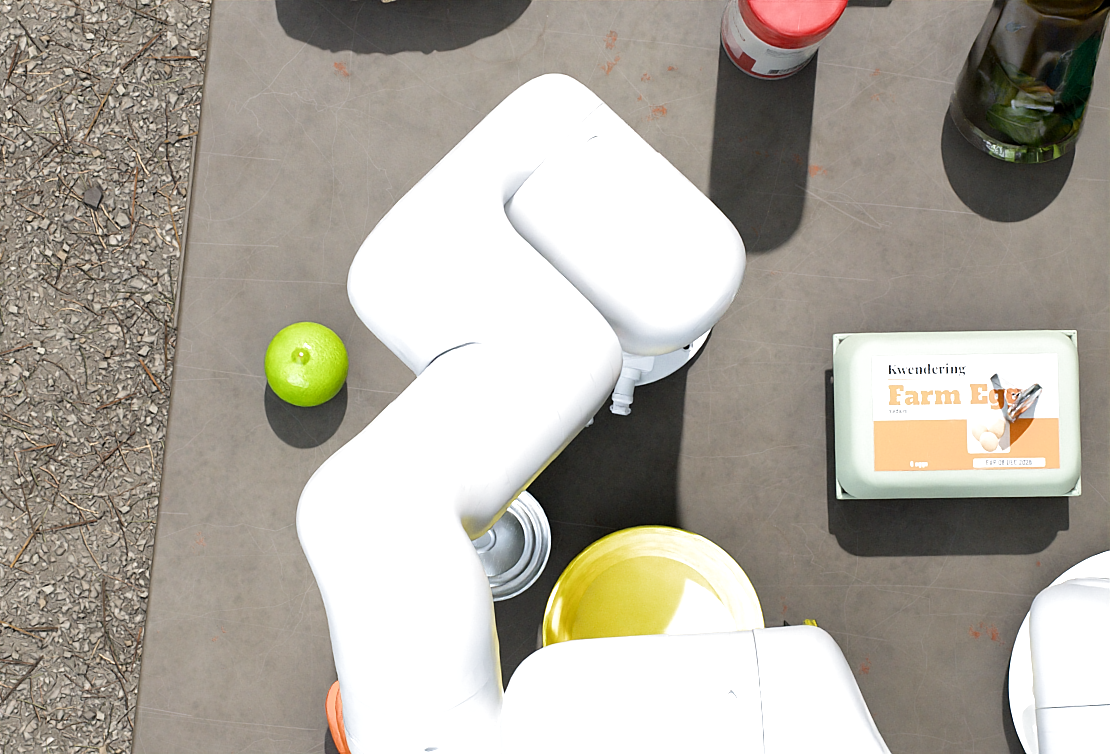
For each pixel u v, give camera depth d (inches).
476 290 68.76
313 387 81.14
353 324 83.32
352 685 65.16
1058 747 62.24
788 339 83.56
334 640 64.86
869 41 84.04
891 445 80.69
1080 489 82.19
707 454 83.35
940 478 80.71
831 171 83.83
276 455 83.09
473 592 64.07
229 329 83.24
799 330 83.58
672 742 61.57
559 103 71.57
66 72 120.92
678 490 83.28
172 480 83.00
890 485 80.77
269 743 82.68
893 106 83.96
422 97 83.69
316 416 83.17
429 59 83.75
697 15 83.98
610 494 83.23
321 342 81.15
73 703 119.75
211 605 82.84
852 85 83.97
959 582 83.31
